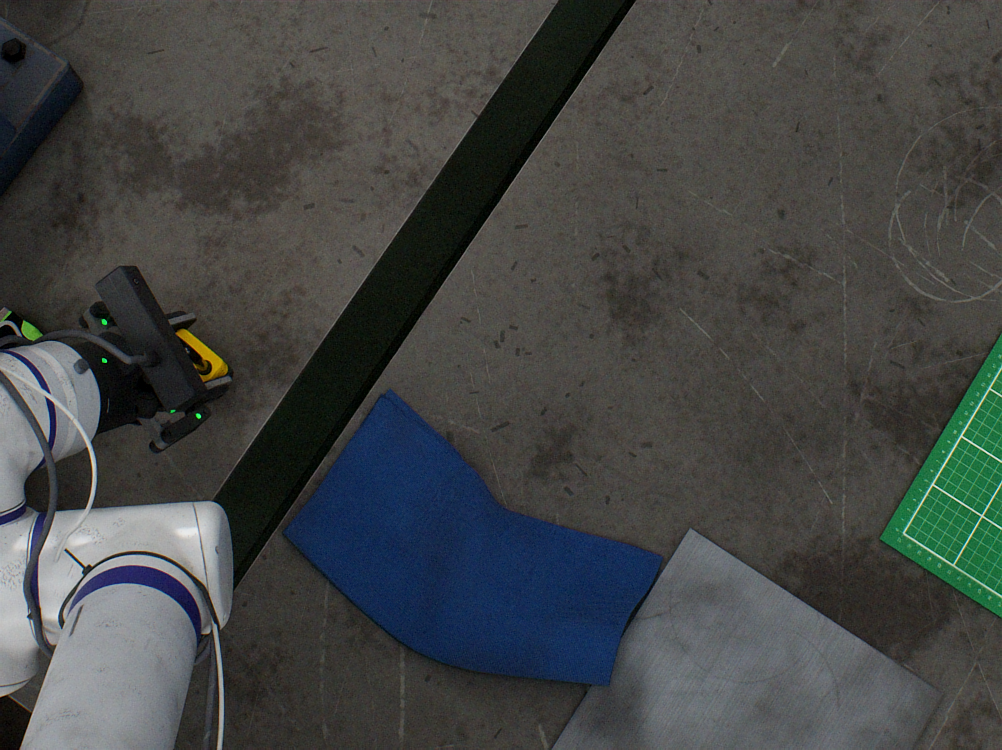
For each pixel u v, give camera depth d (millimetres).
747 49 2142
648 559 1988
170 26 2145
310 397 2712
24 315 2056
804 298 2066
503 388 2038
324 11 2151
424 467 2009
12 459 1753
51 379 1798
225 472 2012
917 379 2043
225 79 2129
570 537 1993
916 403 2036
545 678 1942
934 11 2156
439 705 1950
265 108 2120
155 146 2107
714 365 2046
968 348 2053
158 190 2094
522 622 1942
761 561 1991
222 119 2116
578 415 2030
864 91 2130
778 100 2126
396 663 1961
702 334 2055
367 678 1957
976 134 2117
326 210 2089
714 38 2145
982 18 2154
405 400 2034
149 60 2134
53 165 2101
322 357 2727
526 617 1945
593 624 1938
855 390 2040
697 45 2143
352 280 2068
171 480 2009
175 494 2005
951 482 2011
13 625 1730
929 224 2089
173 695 1575
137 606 1631
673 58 2139
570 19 2867
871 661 1962
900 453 2022
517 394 2036
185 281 2067
